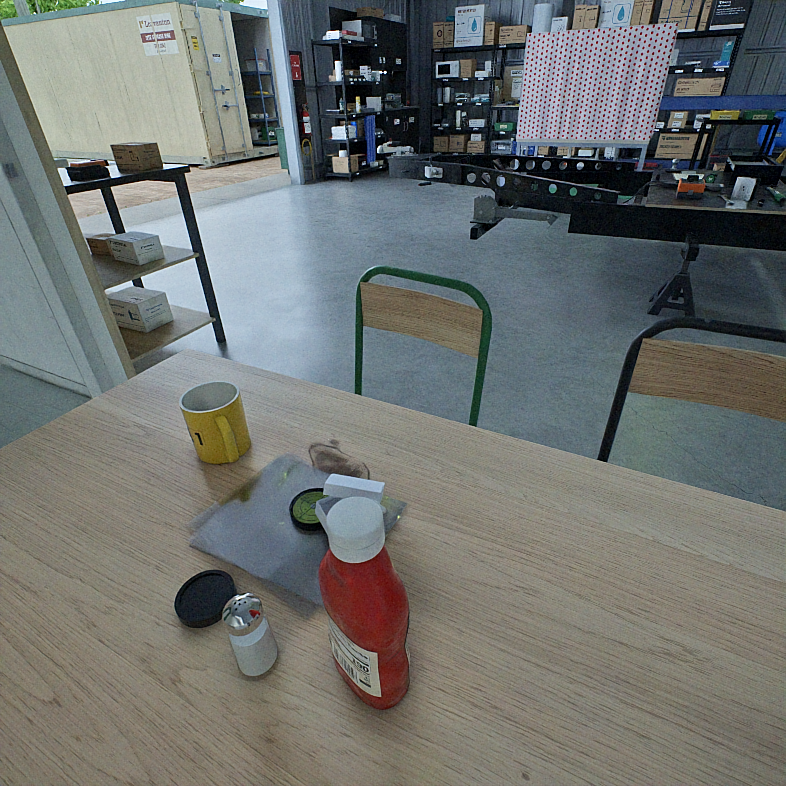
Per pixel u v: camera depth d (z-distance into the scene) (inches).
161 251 89.88
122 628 18.45
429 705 15.88
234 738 15.20
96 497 24.56
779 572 19.86
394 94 334.01
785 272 134.10
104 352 75.56
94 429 29.63
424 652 17.38
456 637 17.83
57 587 20.08
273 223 200.12
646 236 115.51
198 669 17.06
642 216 113.66
